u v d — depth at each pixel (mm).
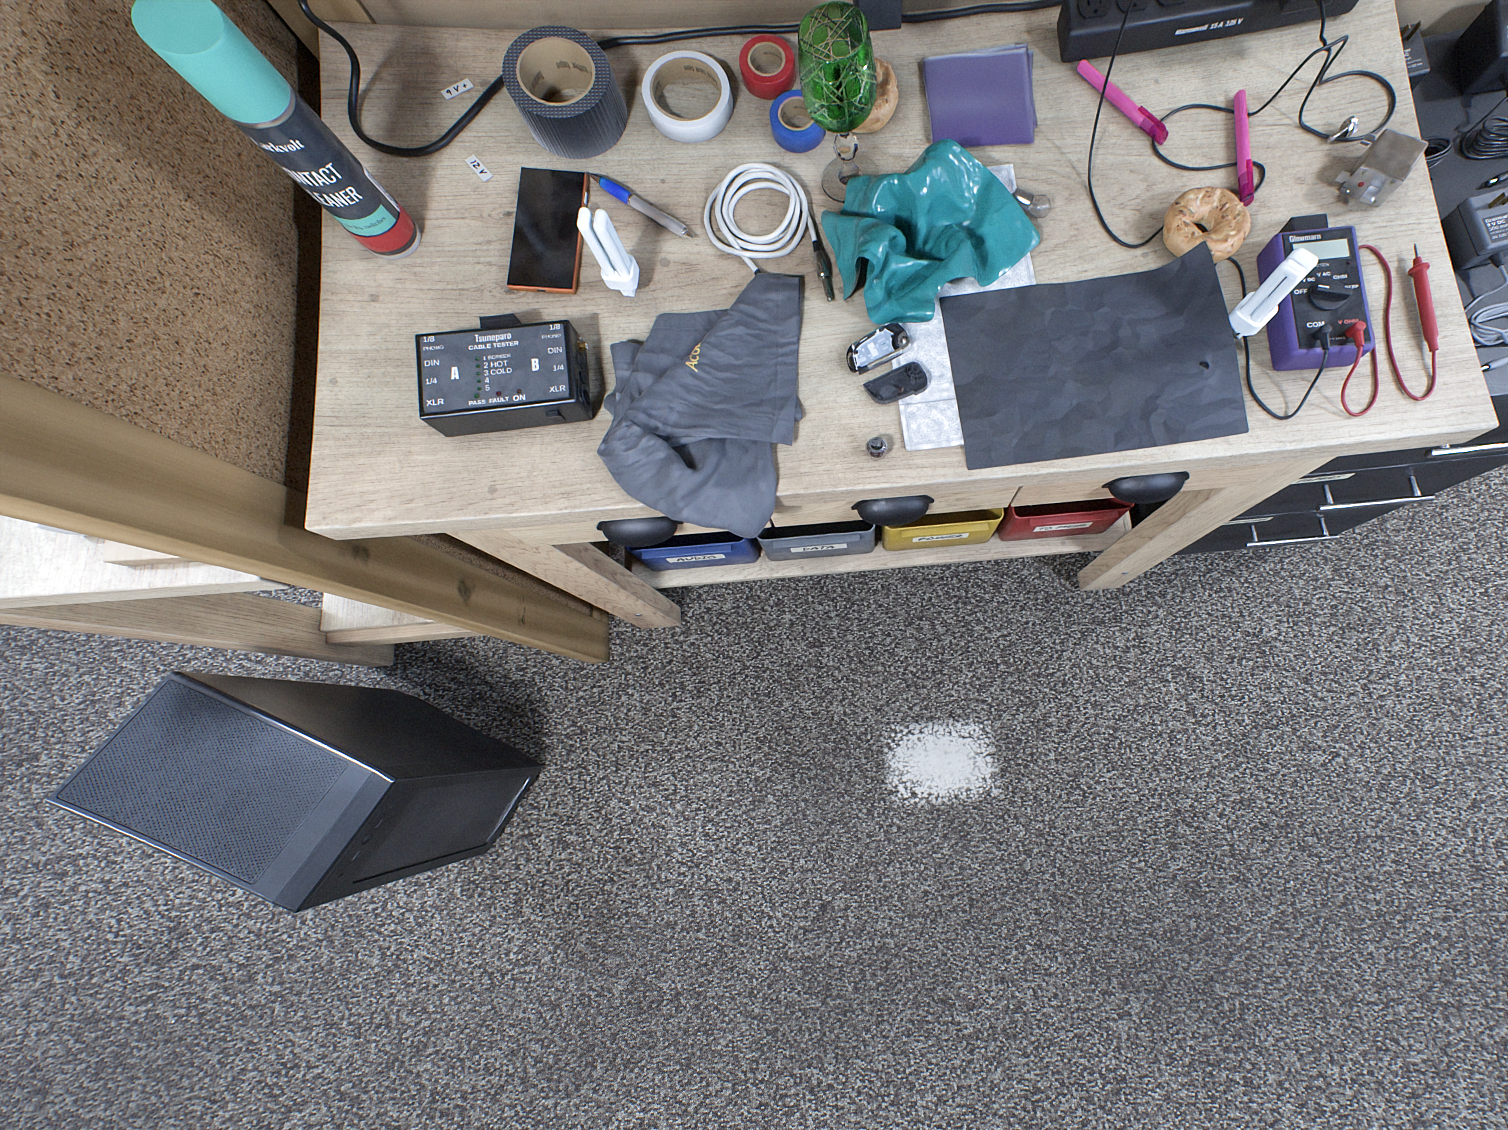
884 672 1515
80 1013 1389
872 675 1514
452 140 800
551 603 1269
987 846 1429
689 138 795
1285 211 773
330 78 814
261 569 710
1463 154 925
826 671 1517
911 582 1564
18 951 1415
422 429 720
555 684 1514
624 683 1513
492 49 827
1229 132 797
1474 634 1530
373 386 731
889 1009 1362
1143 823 1439
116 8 673
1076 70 819
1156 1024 1357
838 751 1476
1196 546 1455
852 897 1408
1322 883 1415
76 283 593
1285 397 722
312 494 703
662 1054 1349
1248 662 1517
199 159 709
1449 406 718
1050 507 1390
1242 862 1423
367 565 822
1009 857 1424
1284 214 772
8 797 1476
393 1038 1364
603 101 760
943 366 730
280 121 628
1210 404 718
